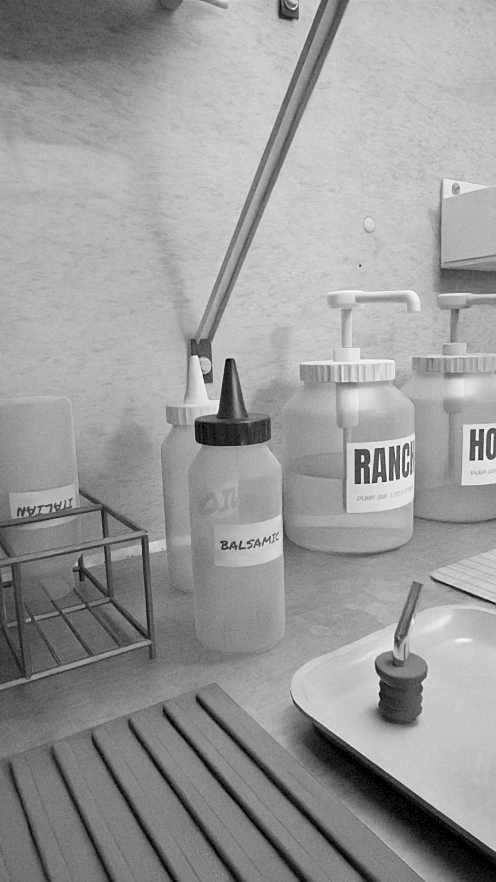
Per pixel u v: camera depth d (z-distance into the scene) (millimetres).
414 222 721
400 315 727
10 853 231
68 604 468
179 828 241
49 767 279
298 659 376
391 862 221
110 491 558
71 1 484
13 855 230
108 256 529
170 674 364
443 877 218
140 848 232
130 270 541
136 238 540
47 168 492
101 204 519
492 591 458
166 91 537
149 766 278
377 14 652
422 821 245
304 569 524
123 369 550
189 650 392
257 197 471
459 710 313
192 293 577
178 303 570
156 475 581
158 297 559
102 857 223
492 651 370
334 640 398
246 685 350
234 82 571
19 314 495
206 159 566
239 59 571
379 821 246
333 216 655
